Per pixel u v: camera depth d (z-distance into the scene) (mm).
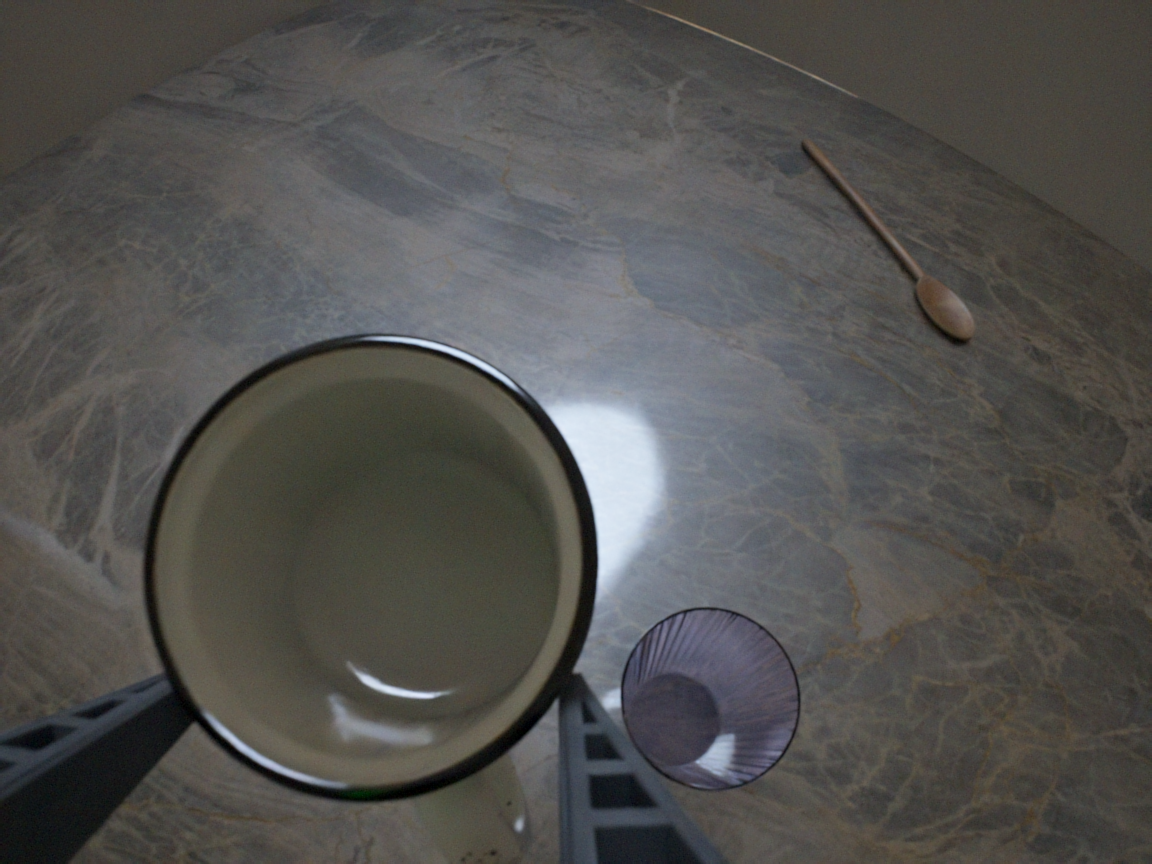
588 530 117
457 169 621
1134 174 550
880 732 355
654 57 761
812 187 625
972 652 380
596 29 801
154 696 105
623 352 502
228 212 587
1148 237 577
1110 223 603
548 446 123
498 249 559
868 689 369
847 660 379
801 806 333
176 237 569
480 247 560
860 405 482
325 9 846
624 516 429
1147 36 467
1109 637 381
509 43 772
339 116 676
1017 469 455
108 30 641
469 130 659
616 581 405
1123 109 519
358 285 534
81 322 512
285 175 617
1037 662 374
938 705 362
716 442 461
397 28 800
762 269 556
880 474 450
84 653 362
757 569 411
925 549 419
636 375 490
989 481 448
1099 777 330
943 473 451
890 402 484
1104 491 445
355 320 513
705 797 337
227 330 507
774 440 463
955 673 373
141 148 657
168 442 449
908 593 402
